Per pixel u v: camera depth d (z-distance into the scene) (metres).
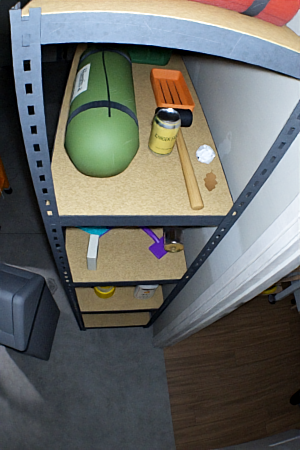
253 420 1.582
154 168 0.714
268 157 0.502
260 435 1.516
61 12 0.244
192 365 1.761
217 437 1.493
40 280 1.212
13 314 0.995
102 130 0.553
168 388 1.654
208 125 0.850
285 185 0.536
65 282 0.942
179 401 1.615
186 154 0.718
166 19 0.271
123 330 1.811
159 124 0.644
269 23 0.370
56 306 1.626
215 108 0.857
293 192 0.511
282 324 2.016
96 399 1.535
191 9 0.308
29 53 0.278
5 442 1.222
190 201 0.661
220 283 0.808
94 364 1.657
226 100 0.777
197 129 0.827
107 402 1.538
